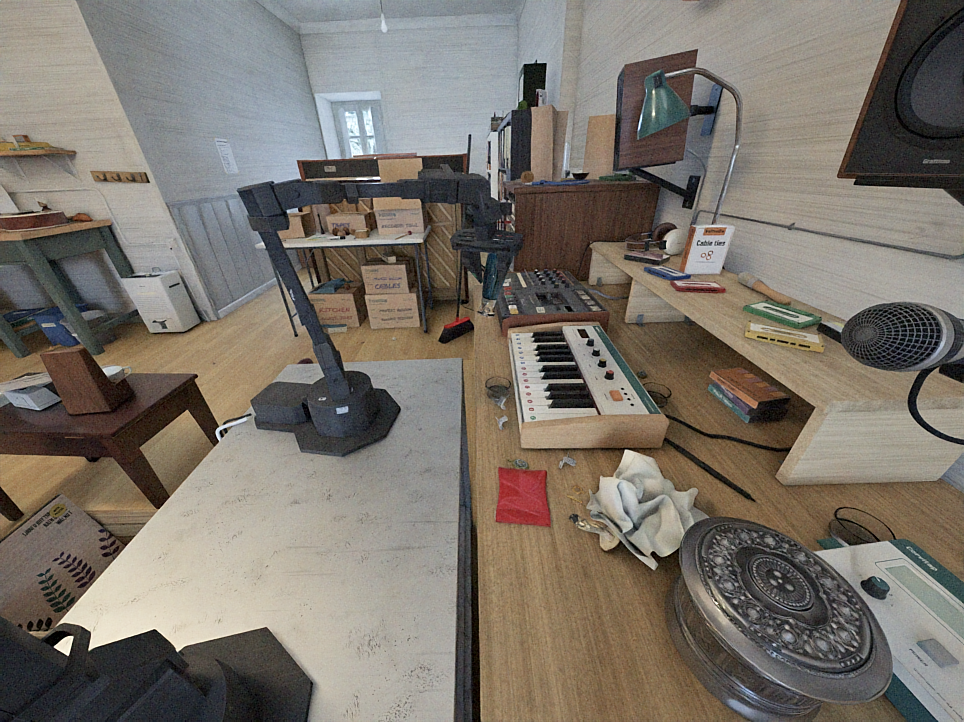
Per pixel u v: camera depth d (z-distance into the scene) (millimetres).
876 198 606
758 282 764
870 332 240
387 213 2462
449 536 479
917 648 302
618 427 558
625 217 1300
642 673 330
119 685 218
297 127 4698
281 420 688
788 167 774
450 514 509
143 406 1162
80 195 2599
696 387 735
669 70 917
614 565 419
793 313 635
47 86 2268
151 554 470
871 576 342
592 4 1944
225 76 3333
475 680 882
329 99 5460
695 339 927
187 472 1533
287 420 685
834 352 528
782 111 784
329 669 356
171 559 463
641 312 1013
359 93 5237
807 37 720
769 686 274
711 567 314
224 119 3303
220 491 560
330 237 2391
